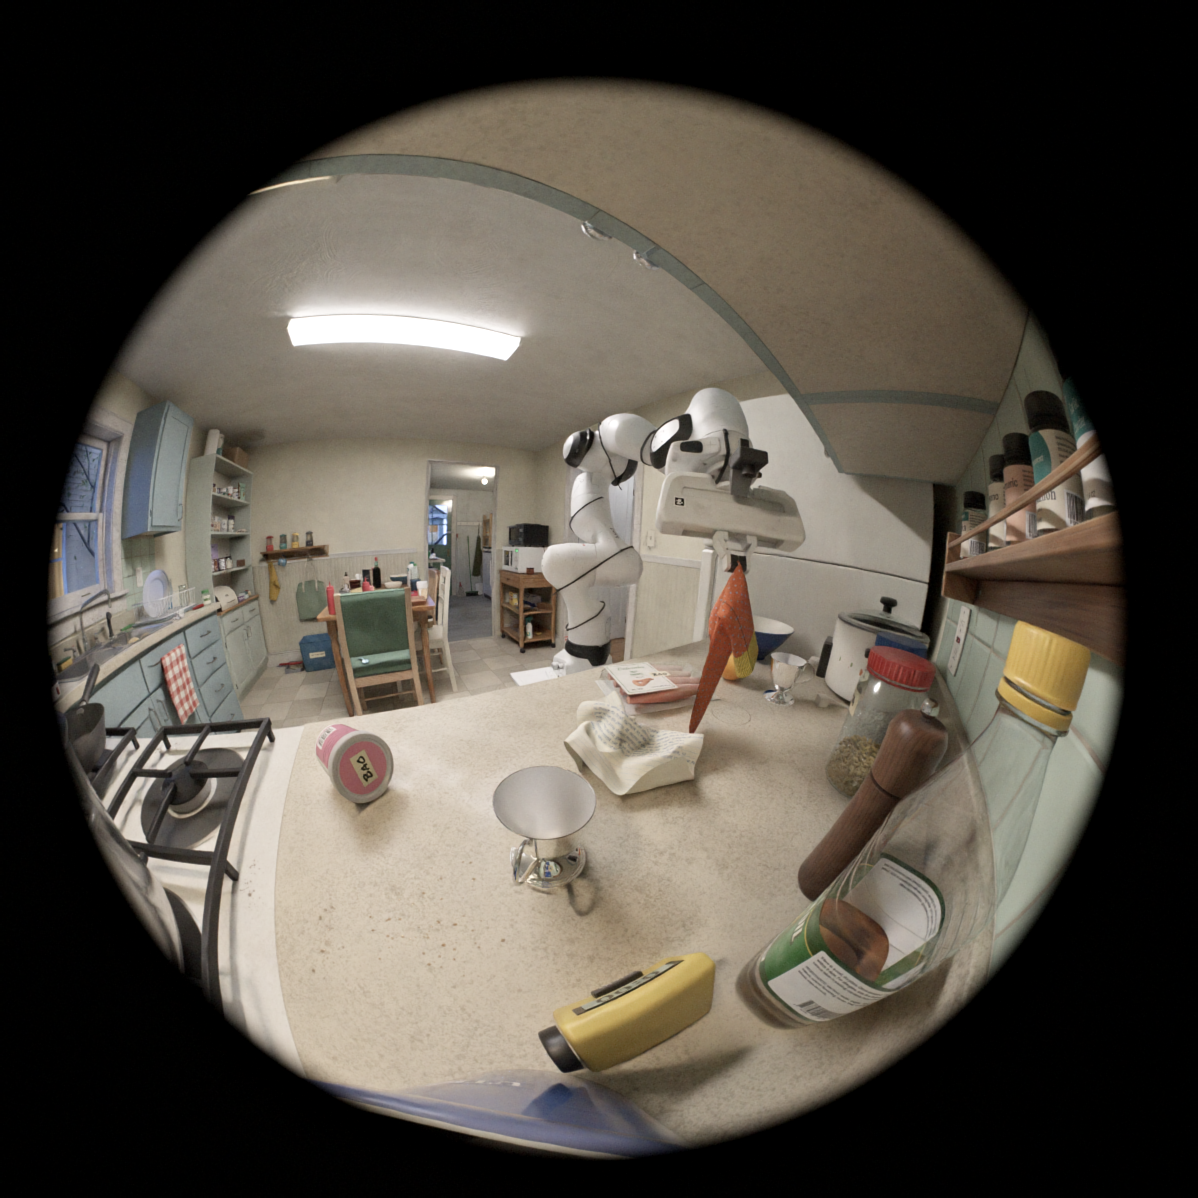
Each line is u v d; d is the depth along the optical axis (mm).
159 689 350
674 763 278
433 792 255
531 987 90
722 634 345
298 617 2193
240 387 637
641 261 146
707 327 938
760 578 791
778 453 674
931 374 106
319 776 225
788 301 130
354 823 187
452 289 686
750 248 86
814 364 206
